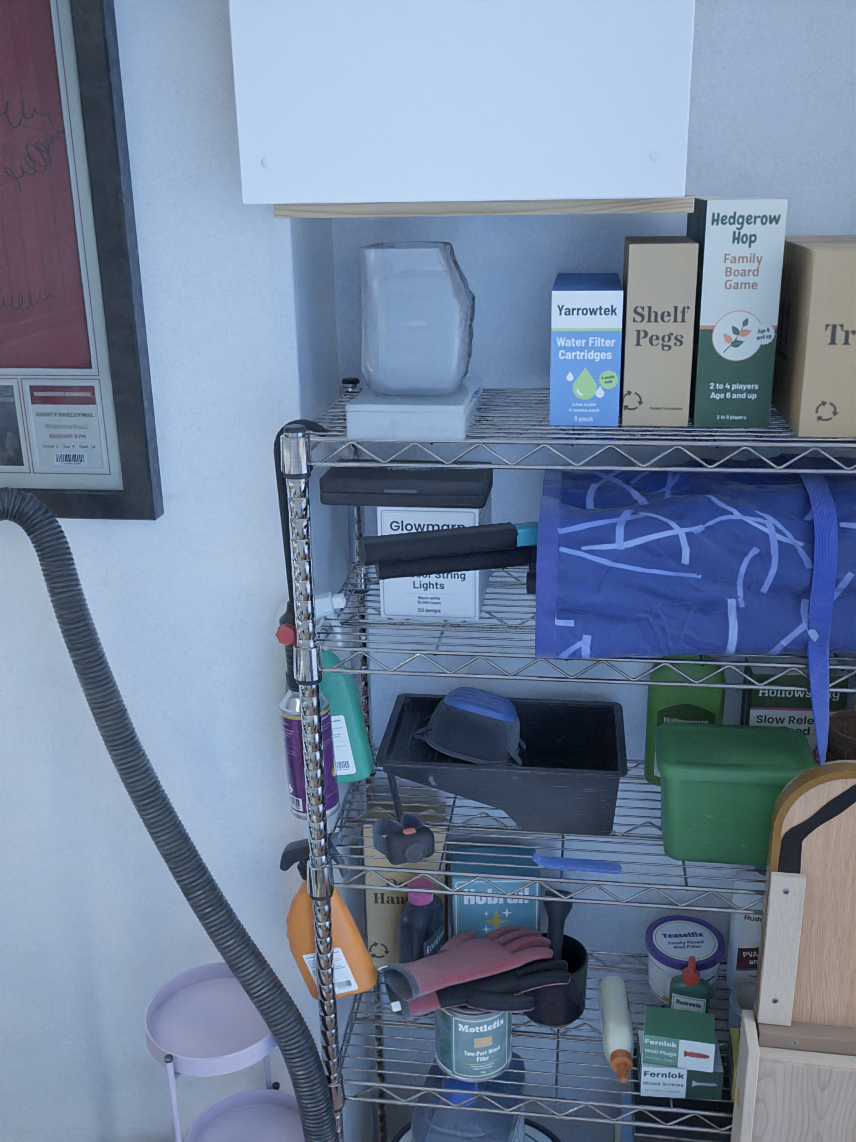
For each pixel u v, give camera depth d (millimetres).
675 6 1060
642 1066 1551
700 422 1305
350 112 1129
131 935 1749
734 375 1282
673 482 1391
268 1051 1533
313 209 1281
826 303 1200
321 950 1520
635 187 1117
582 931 1921
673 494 1372
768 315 1256
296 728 1438
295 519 1322
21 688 1629
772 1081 1394
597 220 1543
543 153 1118
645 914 1894
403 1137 1852
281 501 1365
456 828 1629
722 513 1275
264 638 1551
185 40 1311
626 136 1103
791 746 1472
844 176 1485
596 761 1726
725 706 1752
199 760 1629
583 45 1081
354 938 1551
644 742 1790
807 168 1487
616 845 1858
